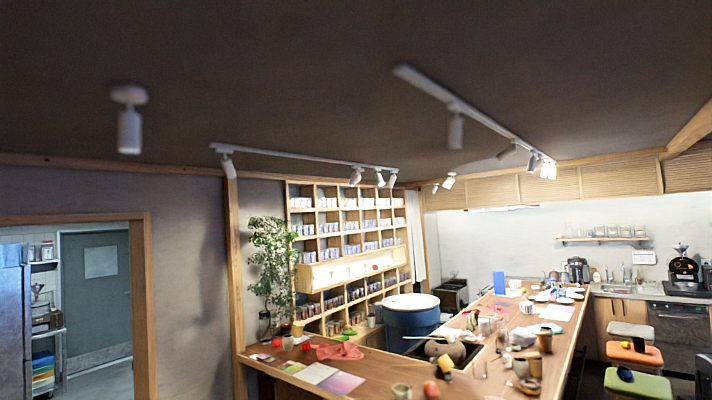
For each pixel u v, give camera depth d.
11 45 0.734
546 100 1.392
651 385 2.081
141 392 2.089
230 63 0.885
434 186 4.635
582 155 3.125
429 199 5.181
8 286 2.658
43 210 1.707
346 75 1.010
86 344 4.596
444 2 0.691
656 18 0.812
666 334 3.323
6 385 2.601
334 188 3.512
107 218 1.913
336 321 3.420
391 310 3.176
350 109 1.328
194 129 1.446
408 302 3.376
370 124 1.565
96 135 1.432
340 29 0.763
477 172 3.932
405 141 1.983
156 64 0.862
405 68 0.956
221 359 2.372
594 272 4.160
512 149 2.039
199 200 2.352
